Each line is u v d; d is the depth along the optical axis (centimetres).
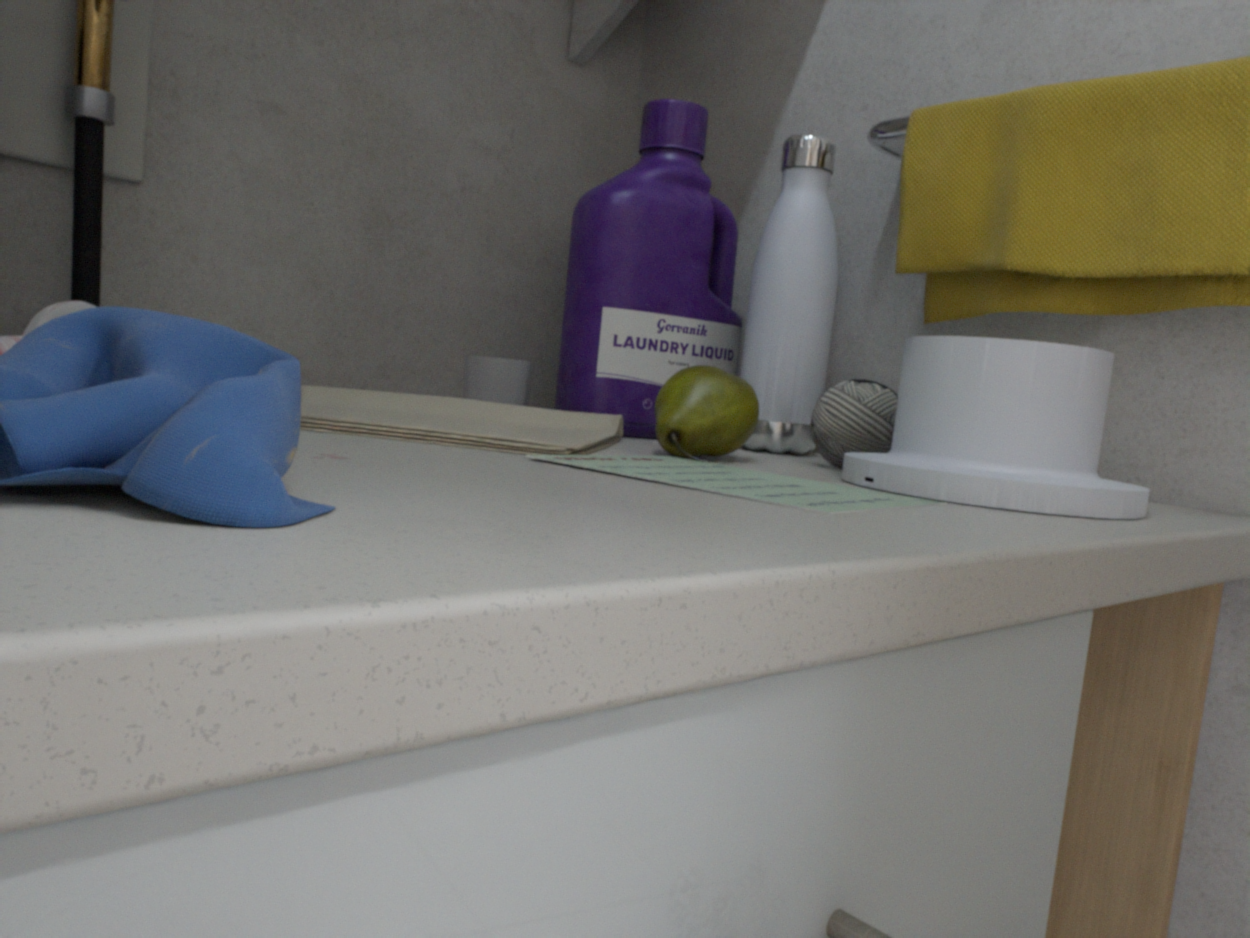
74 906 15.7
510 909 22.0
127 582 17.2
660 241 79.5
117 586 16.8
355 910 19.3
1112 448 69.3
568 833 23.0
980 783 37.6
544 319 102.2
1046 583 36.4
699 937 26.9
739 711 26.8
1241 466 63.4
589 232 79.4
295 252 83.3
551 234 101.3
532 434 61.0
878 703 31.7
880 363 83.5
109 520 22.7
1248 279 57.2
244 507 23.4
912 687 33.0
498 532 26.5
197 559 19.5
